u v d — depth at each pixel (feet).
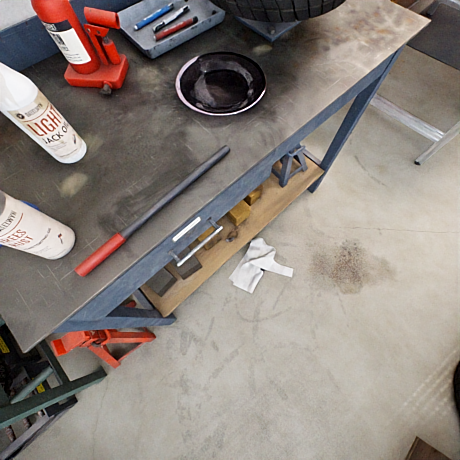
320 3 1.570
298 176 3.990
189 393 3.579
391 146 5.150
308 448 3.349
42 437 3.415
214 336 3.853
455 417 3.478
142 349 3.790
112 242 1.332
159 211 1.472
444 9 6.714
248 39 2.037
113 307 1.661
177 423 3.451
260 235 4.450
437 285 4.118
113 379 3.647
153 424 3.449
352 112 2.949
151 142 1.657
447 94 5.658
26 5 1.817
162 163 1.595
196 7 2.177
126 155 1.620
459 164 4.978
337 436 3.395
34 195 1.516
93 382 3.349
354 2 2.198
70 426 3.452
